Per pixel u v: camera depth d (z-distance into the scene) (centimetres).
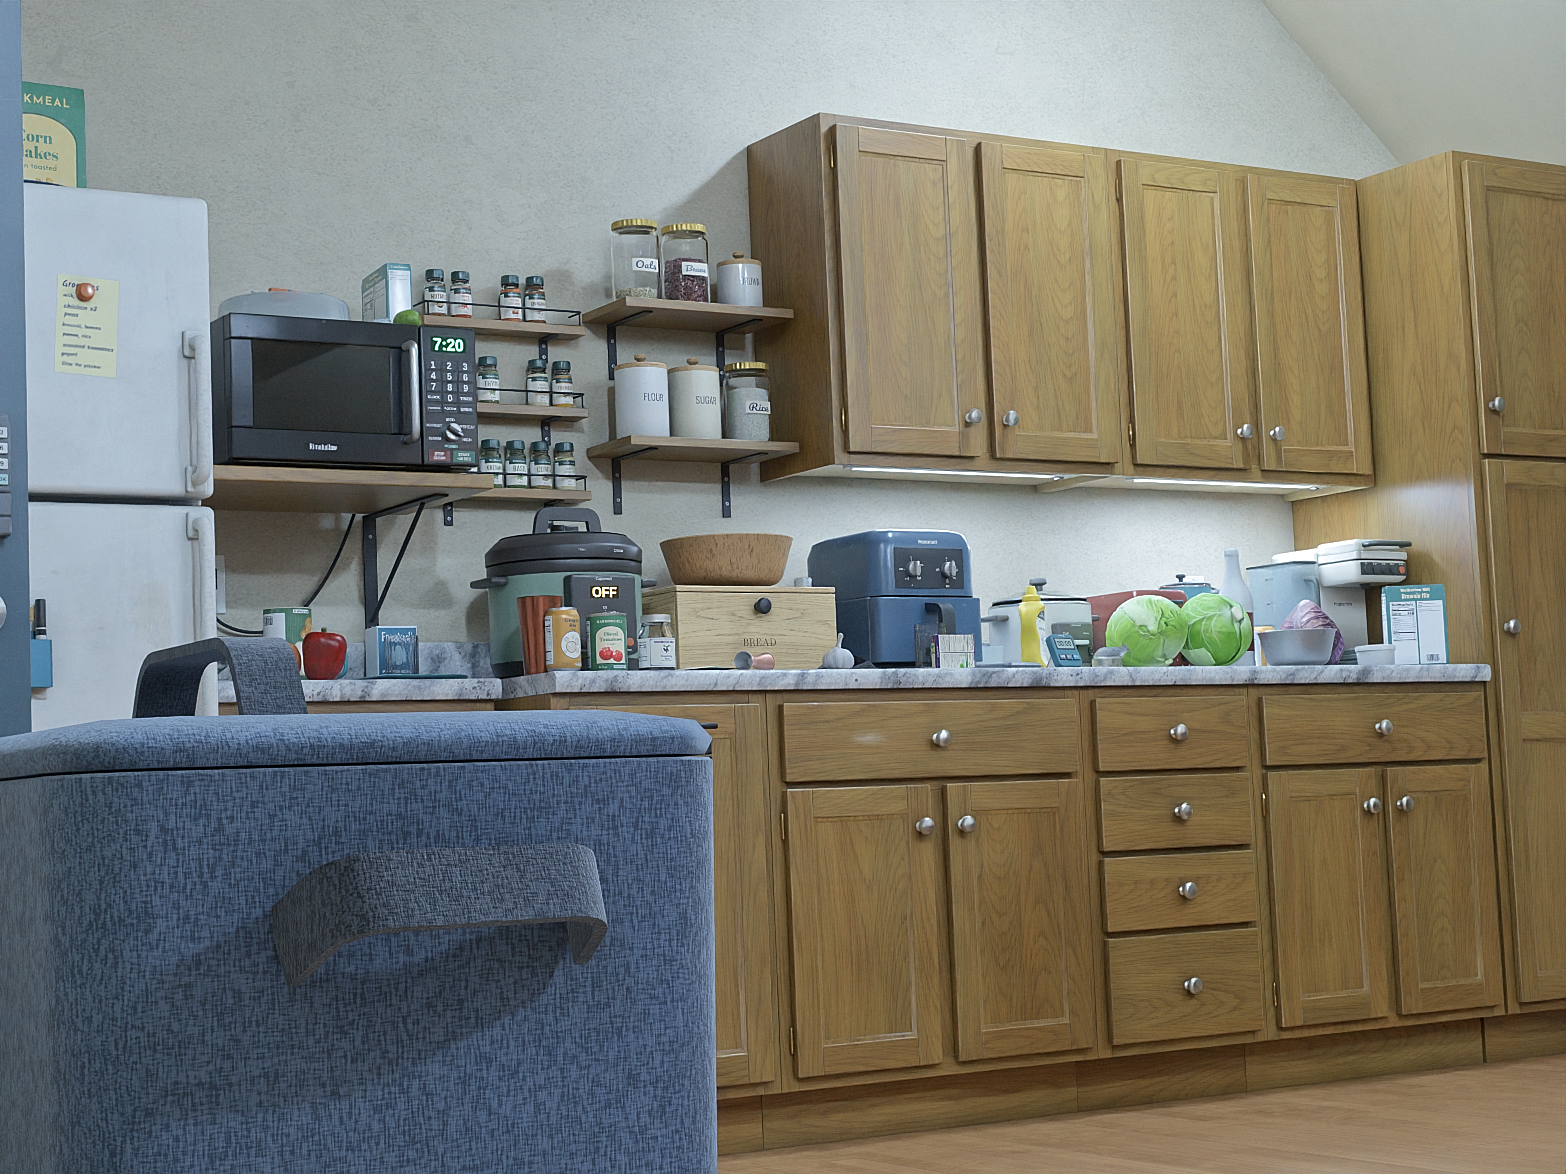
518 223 547.6
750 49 582.7
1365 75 667.5
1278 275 616.3
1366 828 571.2
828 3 595.2
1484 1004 584.6
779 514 574.4
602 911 73.2
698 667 492.6
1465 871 586.6
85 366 417.0
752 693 494.7
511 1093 74.7
